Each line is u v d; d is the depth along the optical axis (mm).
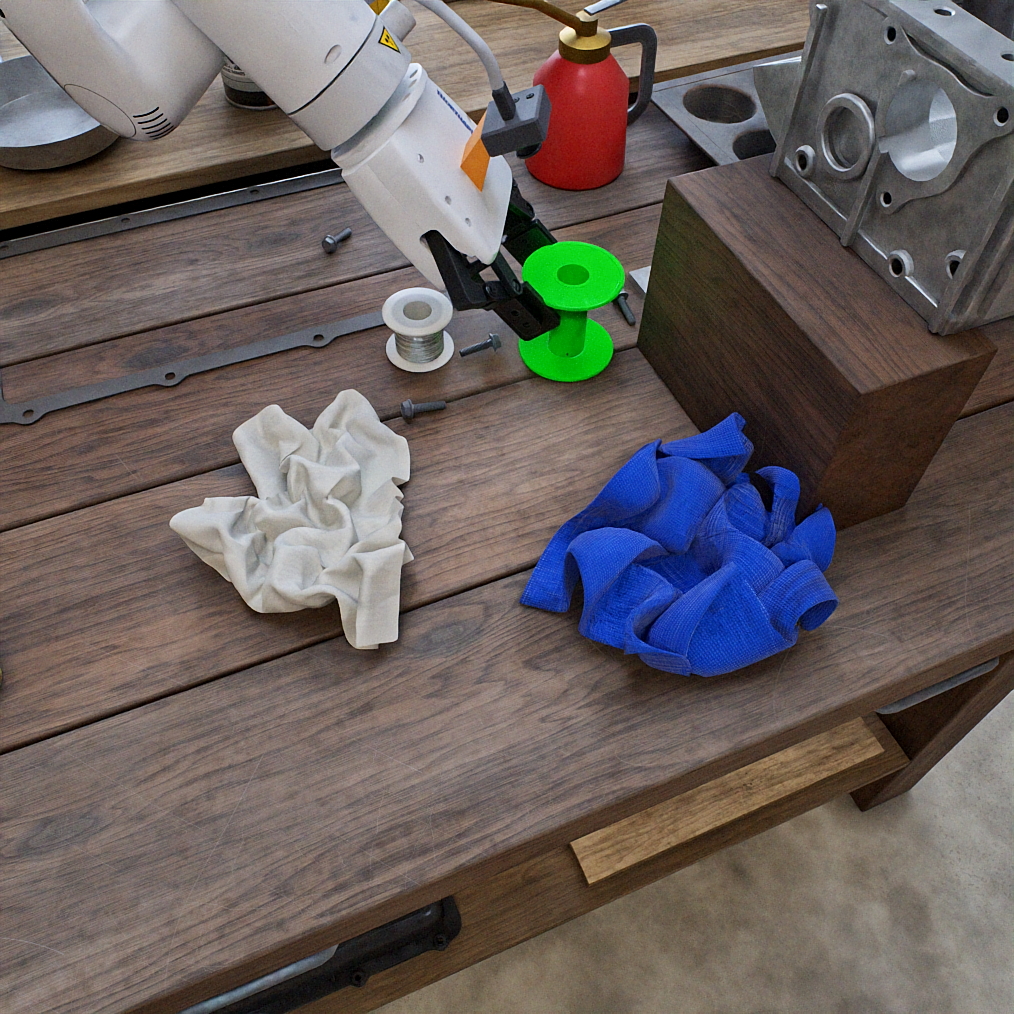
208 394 645
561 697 509
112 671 515
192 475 604
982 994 1195
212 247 744
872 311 499
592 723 500
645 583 514
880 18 465
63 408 634
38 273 721
